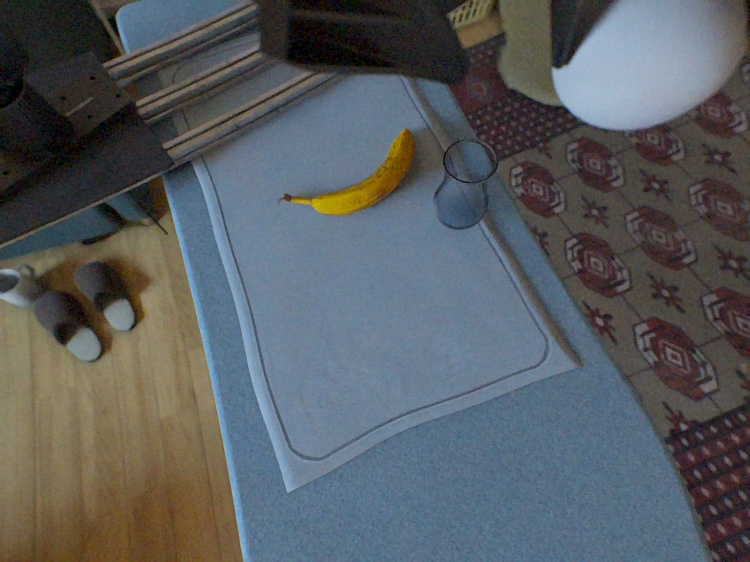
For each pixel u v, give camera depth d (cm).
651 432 43.0
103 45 169.7
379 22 18.6
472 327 47.3
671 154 161.8
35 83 58.7
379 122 58.9
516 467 42.0
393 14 18.6
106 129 55.9
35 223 51.0
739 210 152.1
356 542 40.1
